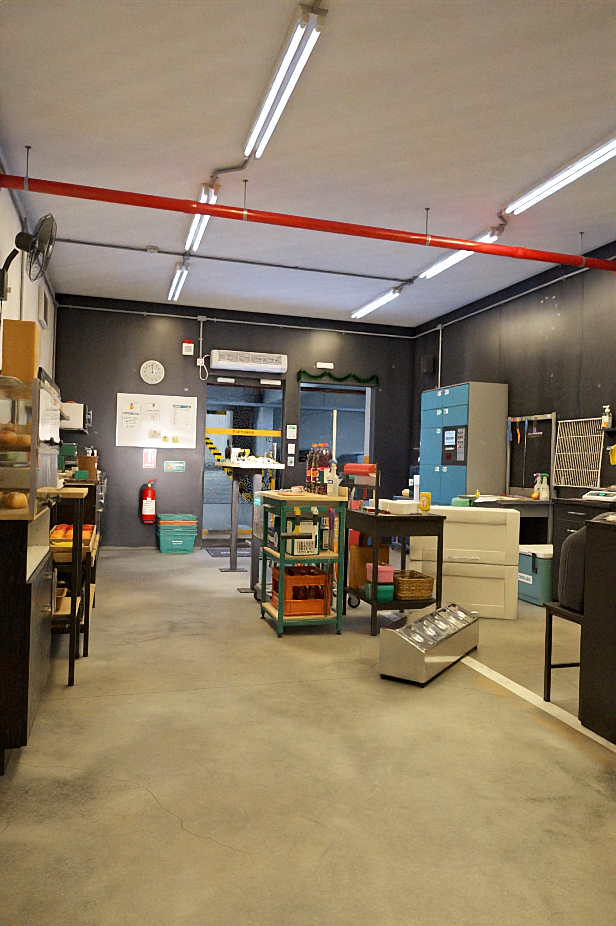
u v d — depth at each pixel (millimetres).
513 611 4566
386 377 8369
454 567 4644
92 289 7025
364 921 1512
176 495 7611
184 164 3981
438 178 4072
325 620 4018
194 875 1662
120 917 1502
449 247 4594
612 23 2617
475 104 3230
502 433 6372
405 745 2470
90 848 1763
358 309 7497
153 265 6086
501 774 2258
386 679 3223
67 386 7262
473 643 3735
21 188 3791
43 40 2829
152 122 3494
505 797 2101
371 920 1516
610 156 3590
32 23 2720
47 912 1512
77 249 5679
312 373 8083
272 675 3233
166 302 7514
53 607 2509
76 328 7286
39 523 2895
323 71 2994
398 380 8418
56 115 3450
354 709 2817
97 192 3890
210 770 2226
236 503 6270
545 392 5842
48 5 2608
